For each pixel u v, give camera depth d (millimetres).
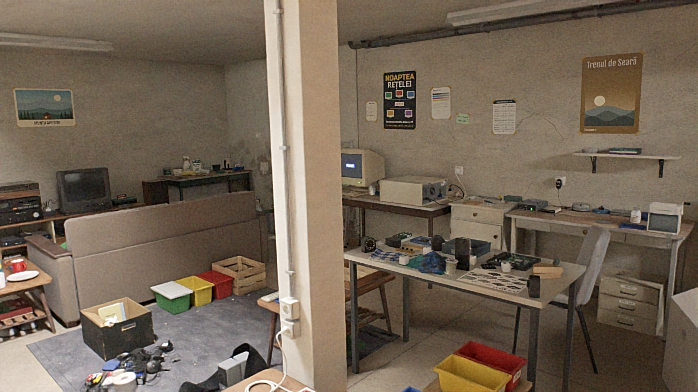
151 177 6196
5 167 4976
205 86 6644
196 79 6531
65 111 5354
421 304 3776
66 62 5310
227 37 4513
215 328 3409
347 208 5367
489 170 4278
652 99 3335
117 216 3626
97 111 5614
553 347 3027
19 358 3018
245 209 4516
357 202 4548
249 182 6684
